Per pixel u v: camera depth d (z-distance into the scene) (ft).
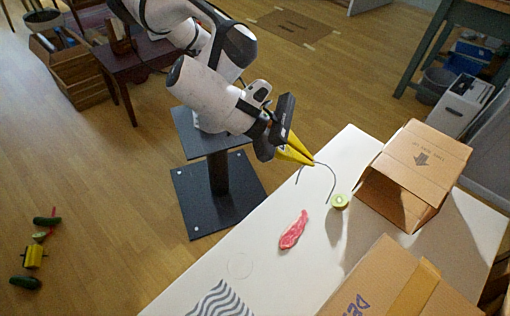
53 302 4.296
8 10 10.359
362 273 2.060
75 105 6.838
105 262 4.716
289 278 2.422
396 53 9.700
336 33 10.441
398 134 2.906
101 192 5.582
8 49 8.700
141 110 7.193
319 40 10.032
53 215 5.200
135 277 4.586
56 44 8.279
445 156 2.737
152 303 2.246
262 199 5.611
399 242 2.685
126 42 5.896
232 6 11.532
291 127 7.055
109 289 4.451
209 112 1.808
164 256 4.828
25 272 4.553
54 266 4.635
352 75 8.693
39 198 5.429
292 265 2.495
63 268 4.622
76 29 9.637
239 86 8.050
